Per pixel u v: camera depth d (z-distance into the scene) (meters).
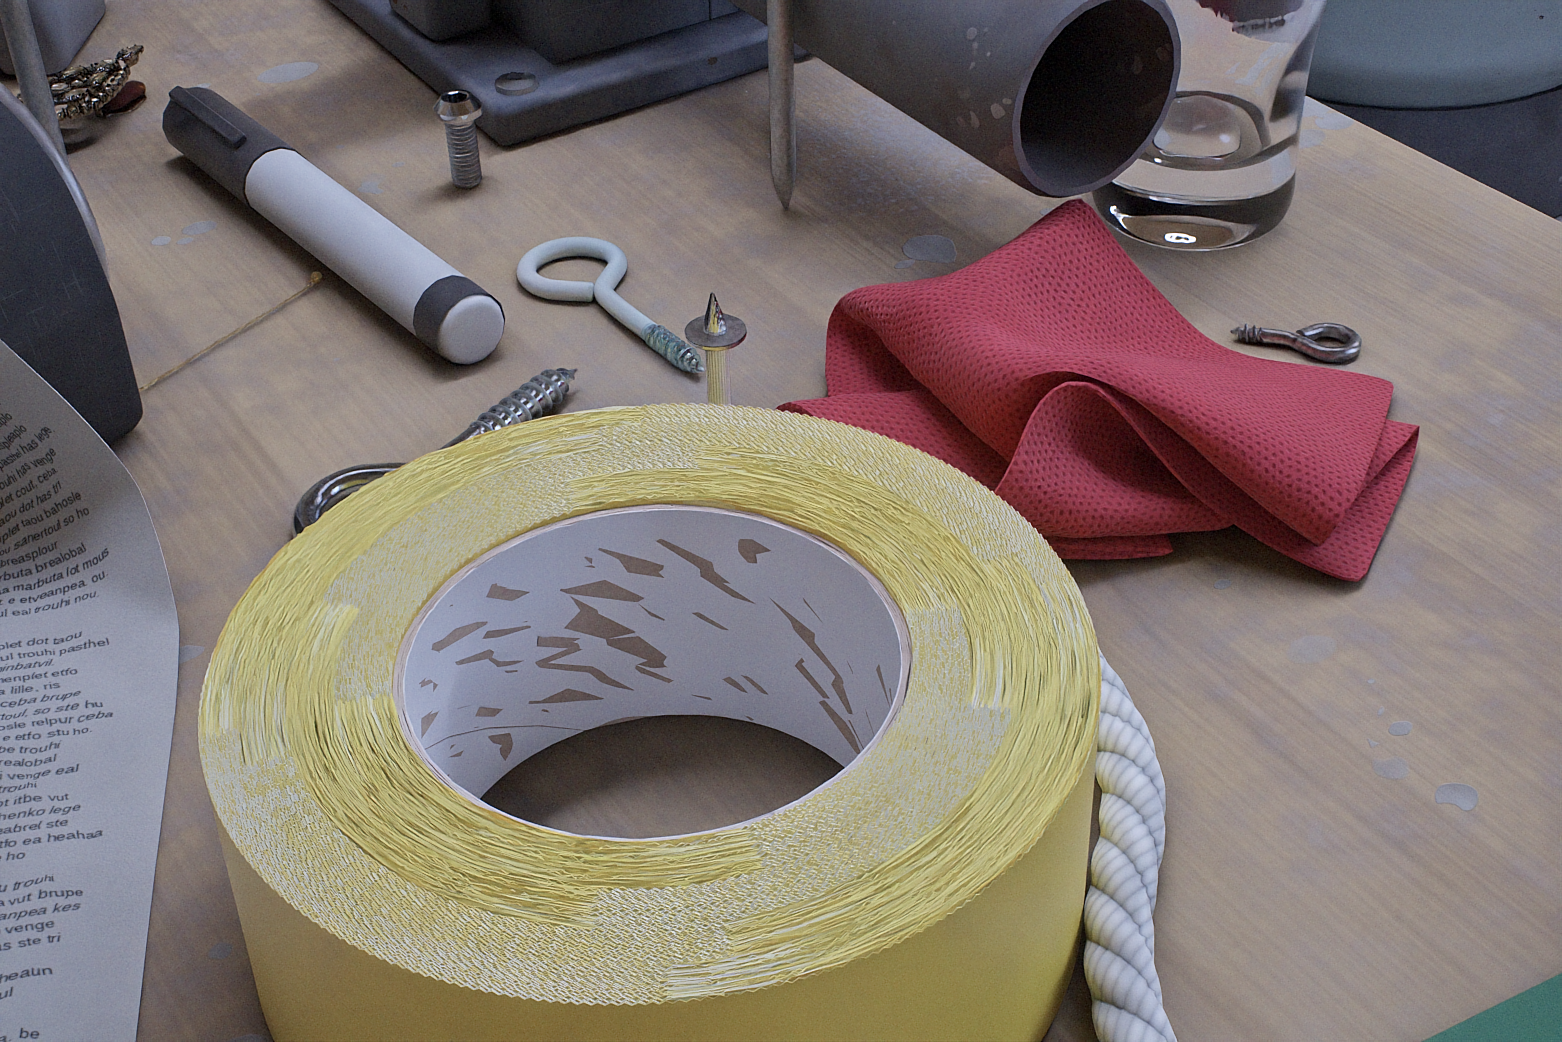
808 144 0.564
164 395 0.476
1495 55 2.105
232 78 0.604
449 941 0.281
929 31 0.467
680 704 0.384
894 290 0.453
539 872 0.291
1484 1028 0.323
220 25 0.633
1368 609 0.406
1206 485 0.416
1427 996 0.332
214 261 0.523
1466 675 0.391
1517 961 0.338
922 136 0.566
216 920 0.351
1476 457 0.444
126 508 0.414
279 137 0.575
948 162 0.554
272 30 0.629
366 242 0.496
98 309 0.440
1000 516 0.352
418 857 0.293
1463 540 0.422
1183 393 0.410
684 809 0.368
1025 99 0.503
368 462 0.453
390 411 0.469
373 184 0.552
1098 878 0.339
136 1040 0.332
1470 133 2.212
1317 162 0.548
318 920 0.285
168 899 0.355
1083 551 0.418
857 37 0.489
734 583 0.364
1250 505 0.418
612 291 0.498
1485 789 0.367
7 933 0.350
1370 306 0.492
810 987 0.276
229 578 0.423
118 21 0.636
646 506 0.359
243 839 0.297
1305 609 0.406
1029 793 0.301
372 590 0.341
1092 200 0.536
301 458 0.455
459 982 0.276
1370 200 0.531
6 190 0.422
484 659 0.357
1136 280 0.469
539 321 0.497
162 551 0.430
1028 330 0.438
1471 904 0.347
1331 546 0.416
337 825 0.299
